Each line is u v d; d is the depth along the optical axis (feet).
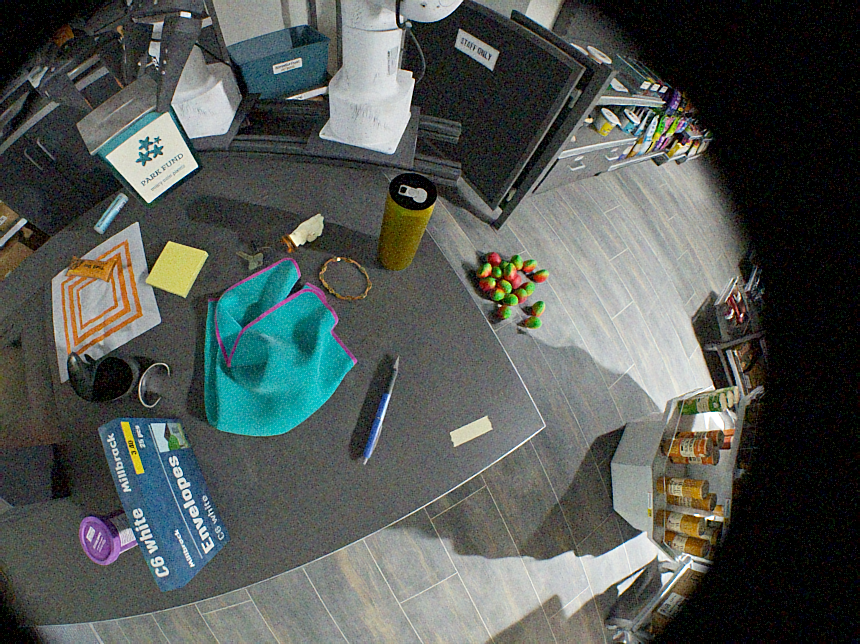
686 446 2.287
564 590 3.278
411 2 0.546
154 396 1.164
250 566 0.995
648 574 3.136
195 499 0.945
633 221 4.949
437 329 1.218
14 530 0.971
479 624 3.242
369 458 1.097
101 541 0.785
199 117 1.275
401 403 1.146
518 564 3.463
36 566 0.929
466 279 4.554
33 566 0.927
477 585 3.418
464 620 3.277
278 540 1.023
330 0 3.442
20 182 2.723
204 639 3.216
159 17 0.458
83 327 1.238
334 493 1.067
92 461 1.091
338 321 1.232
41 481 0.917
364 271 1.278
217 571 0.986
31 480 0.865
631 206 5.064
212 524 0.958
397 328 1.221
